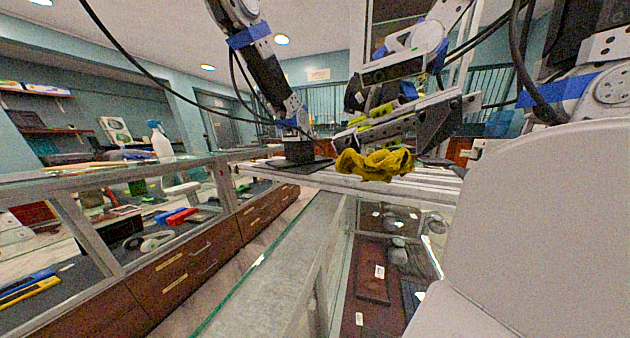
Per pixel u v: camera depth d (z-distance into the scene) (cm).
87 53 224.5
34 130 242.1
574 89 18.9
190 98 355.3
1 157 176.4
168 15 184.1
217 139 620.3
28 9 171.9
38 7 169.5
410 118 19.0
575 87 18.9
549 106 19.0
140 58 275.4
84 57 222.4
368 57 67.1
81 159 218.3
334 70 282.1
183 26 203.0
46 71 265.5
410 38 22.2
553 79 21.2
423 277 65.5
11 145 180.9
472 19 54.2
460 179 31.1
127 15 183.0
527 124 25.7
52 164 199.5
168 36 222.7
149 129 398.2
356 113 74.9
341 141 23.1
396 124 20.2
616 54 16.7
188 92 350.7
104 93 327.7
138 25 199.7
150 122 98.4
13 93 242.3
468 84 242.0
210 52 267.5
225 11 25.0
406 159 14.6
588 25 17.5
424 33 21.3
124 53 23.4
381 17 103.8
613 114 18.2
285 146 47.2
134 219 95.3
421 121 16.0
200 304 96.0
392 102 20.3
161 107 418.0
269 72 32.2
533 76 23.9
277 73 33.2
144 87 380.6
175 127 451.1
